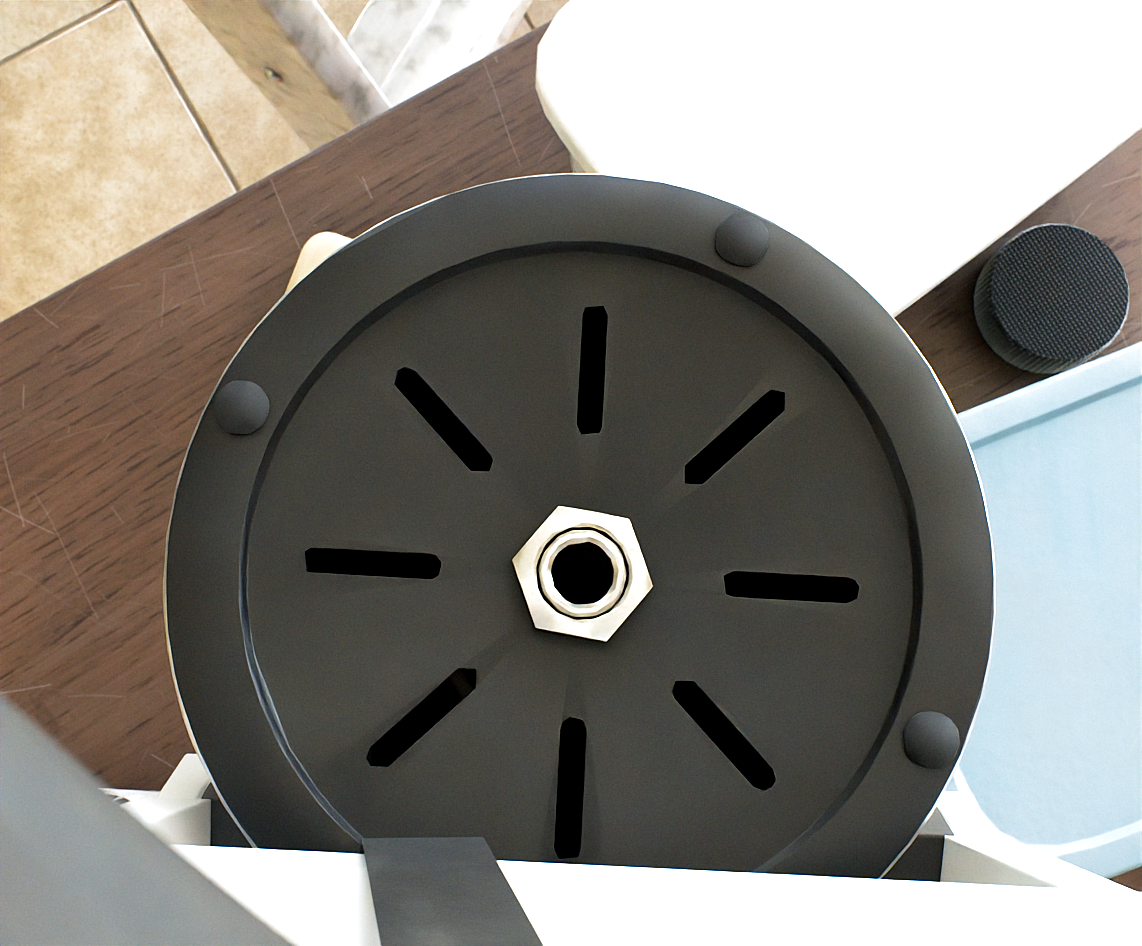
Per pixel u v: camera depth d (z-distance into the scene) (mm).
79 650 536
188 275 557
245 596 178
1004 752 438
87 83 1379
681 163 461
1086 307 543
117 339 553
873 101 465
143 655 537
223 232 559
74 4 1390
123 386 550
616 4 466
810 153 462
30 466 545
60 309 554
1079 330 542
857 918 139
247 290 557
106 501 544
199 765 191
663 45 466
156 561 542
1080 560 447
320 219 561
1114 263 545
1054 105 467
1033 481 450
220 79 1384
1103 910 143
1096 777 438
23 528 542
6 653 536
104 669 536
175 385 551
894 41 468
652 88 464
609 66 465
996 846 178
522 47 573
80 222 1361
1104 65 469
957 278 564
